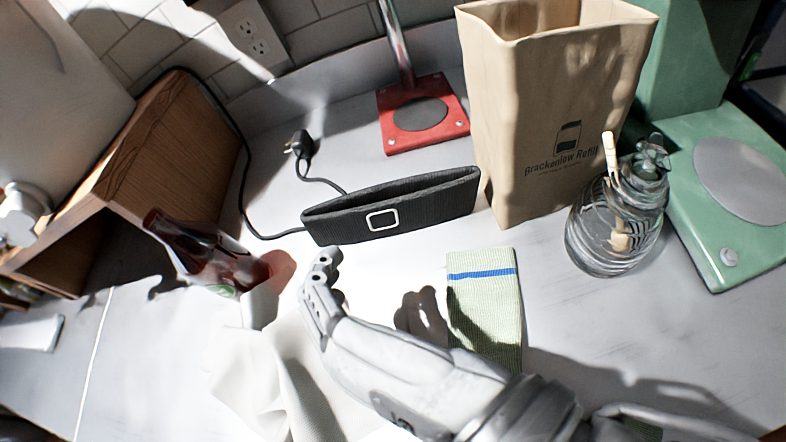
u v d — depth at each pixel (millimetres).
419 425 95
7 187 183
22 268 353
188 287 361
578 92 152
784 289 137
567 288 224
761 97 201
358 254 307
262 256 346
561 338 204
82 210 224
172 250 221
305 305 148
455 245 280
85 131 231
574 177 228
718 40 165
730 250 150
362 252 307
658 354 165
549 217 264
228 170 463
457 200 268
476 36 158
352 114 451
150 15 294
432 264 277
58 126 201
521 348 199
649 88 217
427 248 287
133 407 275
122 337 353
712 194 180
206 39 354
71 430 277
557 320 213
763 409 108
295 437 182
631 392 160
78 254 490
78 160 232
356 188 358
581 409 78
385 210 265
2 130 154
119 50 319
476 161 288
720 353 143
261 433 223
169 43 340
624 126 253
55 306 507
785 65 197
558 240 249
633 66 133
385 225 287
